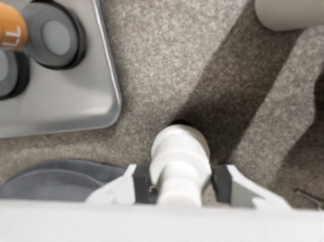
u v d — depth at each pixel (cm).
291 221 5.2
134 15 14.7
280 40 13.9
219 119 16.9
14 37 10.6
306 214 5.5
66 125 17.7
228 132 17.3
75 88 17.4
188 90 16.3
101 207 6.3
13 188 20.5
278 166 17.9
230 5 13.5
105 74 16.5
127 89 17.1
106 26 15.3
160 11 14.3
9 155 22.3
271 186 18.8
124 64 16.2
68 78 17.2
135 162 20.1
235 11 13.6
